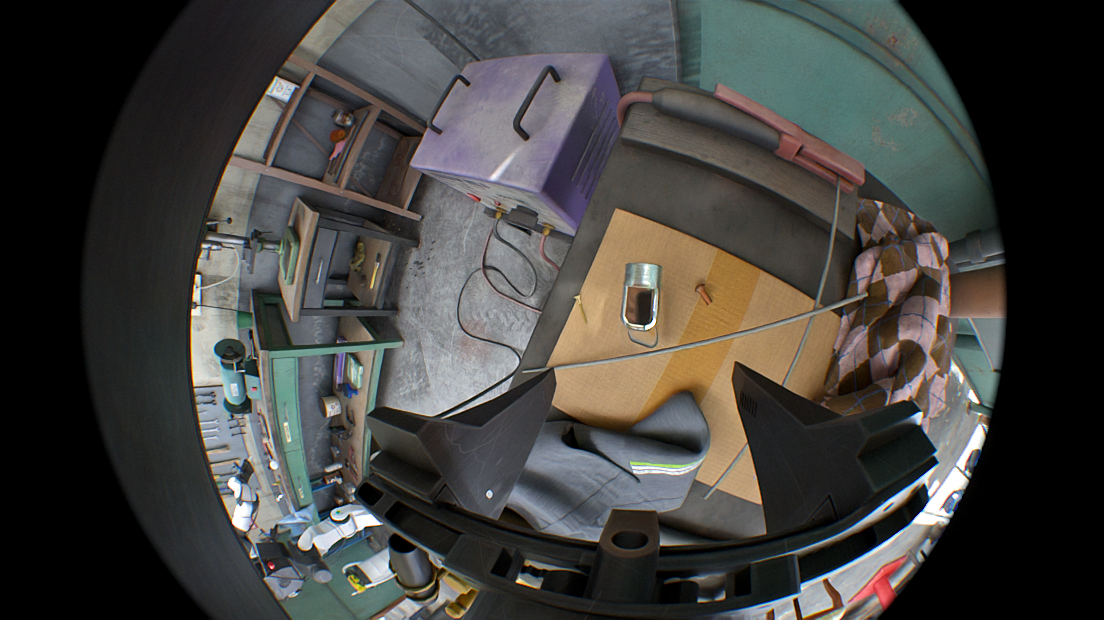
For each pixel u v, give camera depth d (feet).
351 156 3.024
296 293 2.774
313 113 2.781
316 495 5.368
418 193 4.812
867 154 0.659
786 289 0.574
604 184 0.839
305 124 2.769
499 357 3.818
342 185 3.077
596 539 0.728
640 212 0.788
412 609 5.924
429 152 1.612
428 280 4.506
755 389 0.240
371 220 4.857
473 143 1.437
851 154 0.801
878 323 0.344
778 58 0.667
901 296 0.275
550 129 1.224
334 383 5.218
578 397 0.832
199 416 1.827
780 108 1.021
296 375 2.823
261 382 2.329
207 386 2.150
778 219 0.594
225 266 2.377
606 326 0.807
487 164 1.377
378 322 5.181
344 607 2.571
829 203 0.461
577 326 0.845
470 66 1.548
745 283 0.634
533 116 1.271
